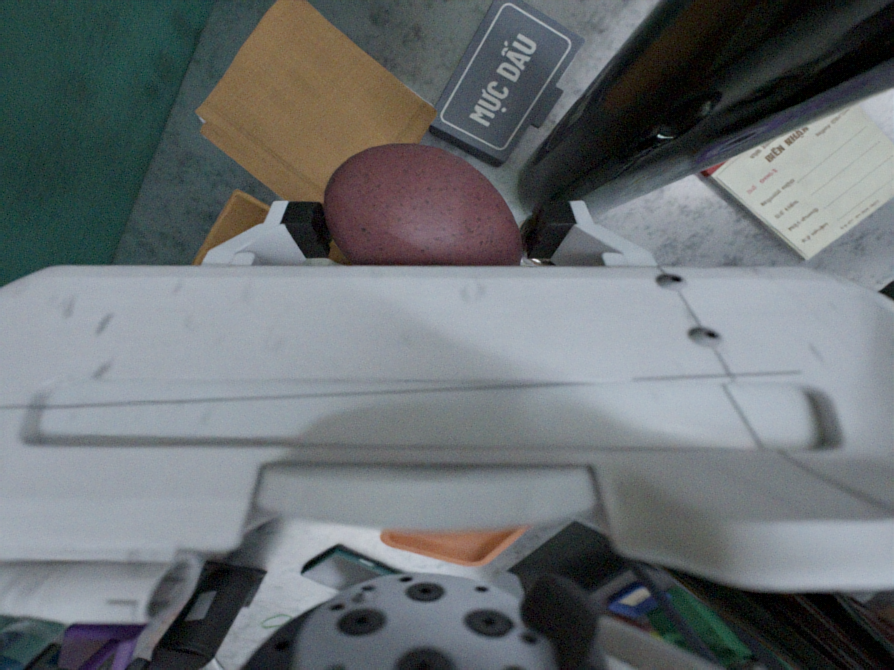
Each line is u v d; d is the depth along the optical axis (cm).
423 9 18.4
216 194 21.9
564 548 153.1
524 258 15.4
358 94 19.2
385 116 19.6
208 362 5.5
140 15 16.5
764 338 5.7
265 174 21.0
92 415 5.2
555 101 19.1
